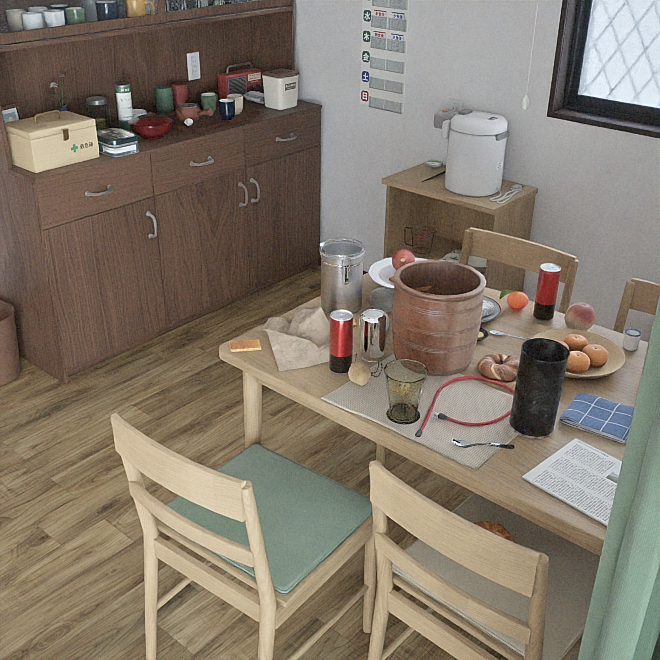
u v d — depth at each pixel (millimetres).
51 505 2669
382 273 2521
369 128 3808
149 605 2047
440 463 1769
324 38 3794
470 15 3273
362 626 2253
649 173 3027
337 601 2330
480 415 1909
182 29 3685
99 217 3143
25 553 2479
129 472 1845
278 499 2034
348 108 3848
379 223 3973
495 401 1959
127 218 3244
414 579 1663
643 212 3094
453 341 1993
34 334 3325
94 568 2429
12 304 3361
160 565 2443
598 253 3274
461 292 2128
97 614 2278
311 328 2173
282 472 2133
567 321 2260
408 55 3529
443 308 1949
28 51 3178
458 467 1742
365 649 2186
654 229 3090
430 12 3386
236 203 3672
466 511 2014
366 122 3807
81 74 3380
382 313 2082
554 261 2582
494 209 3111
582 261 3333
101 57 3424
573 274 2528
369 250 4079
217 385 3310
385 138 3768
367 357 2104
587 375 2006
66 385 3296
